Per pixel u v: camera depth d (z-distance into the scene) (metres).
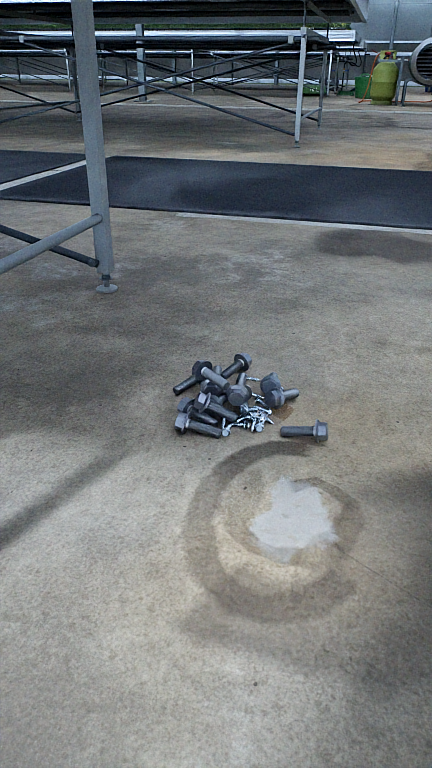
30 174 2.158
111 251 1.038
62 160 2.476
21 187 1.914
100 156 0.948
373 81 6.923
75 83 4.297
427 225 1.508
